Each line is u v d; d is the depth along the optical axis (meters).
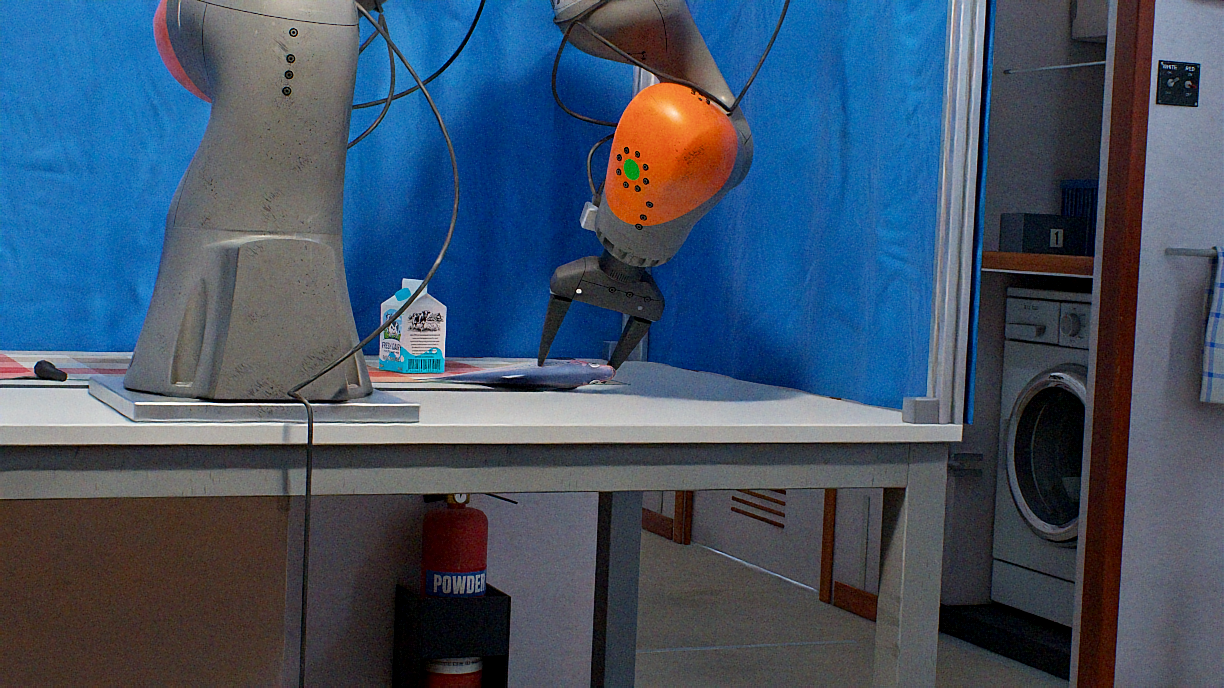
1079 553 3.998
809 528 5.108
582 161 2.849
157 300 1.892
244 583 2.811
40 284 2.560
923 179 2.209
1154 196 3.893
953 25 2.087
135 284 2.611
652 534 5.942
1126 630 3.945
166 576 2.768
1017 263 4.390
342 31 1.859
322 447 1.843
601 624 2.852
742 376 2.587
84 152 2.569
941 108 2.164
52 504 2.701
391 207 2.739
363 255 2.728
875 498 4.754
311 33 1.833
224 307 1.826
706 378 2.595
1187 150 3.915
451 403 2.090
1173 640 3.991
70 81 2.558
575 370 2.268
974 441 4.666
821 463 2.054
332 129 1.875
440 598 3.243
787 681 4.077
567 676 3.490
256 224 1.856
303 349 1.830
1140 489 3.932
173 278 1.877
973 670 4.259
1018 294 4.594
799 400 2.319
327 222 1.901
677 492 5.795
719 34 2.690
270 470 1.825
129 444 1.764
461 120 2.761
